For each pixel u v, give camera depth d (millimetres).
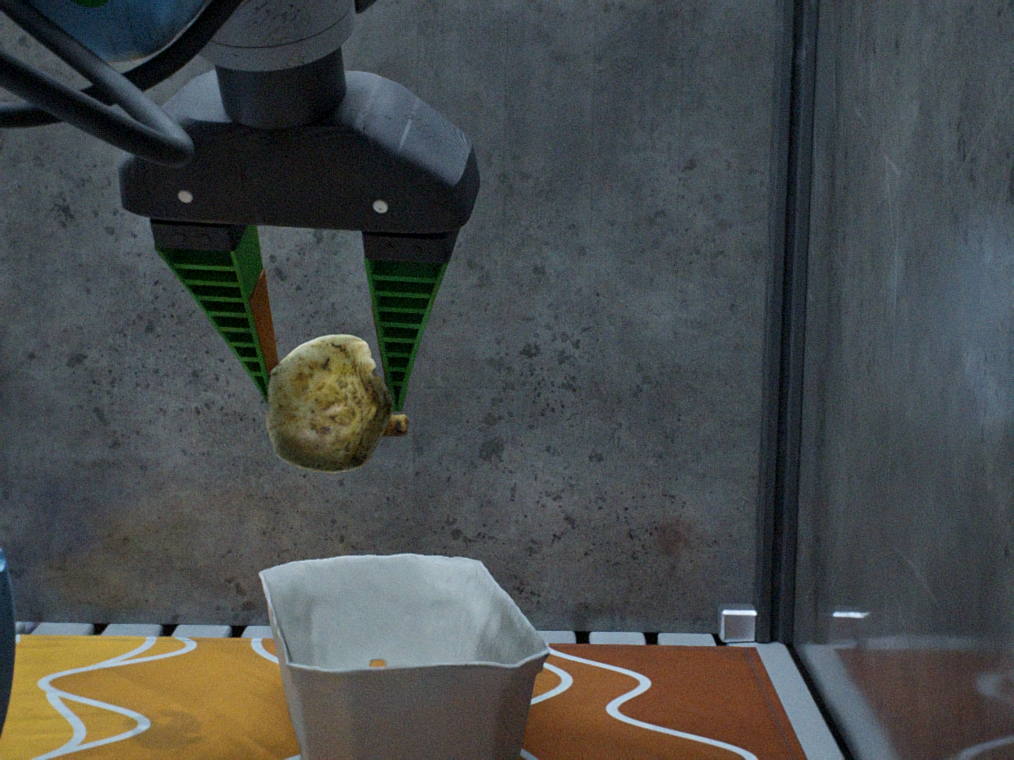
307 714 748
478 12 979
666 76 984
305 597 902
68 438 1013
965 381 638
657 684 929
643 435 1011
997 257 600
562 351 1005
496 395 1008
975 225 628
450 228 714
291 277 1000
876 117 802
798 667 1114
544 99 986
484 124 988
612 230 995
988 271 610
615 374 1006
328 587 907
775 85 978
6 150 990
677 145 989
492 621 850
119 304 1002
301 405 796
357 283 1000
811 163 971
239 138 700
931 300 692
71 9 543
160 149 435
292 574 899
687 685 928
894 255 759
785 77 964
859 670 819
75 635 999
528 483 1015
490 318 1002
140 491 1017
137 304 1002
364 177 702
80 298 1002
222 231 742
